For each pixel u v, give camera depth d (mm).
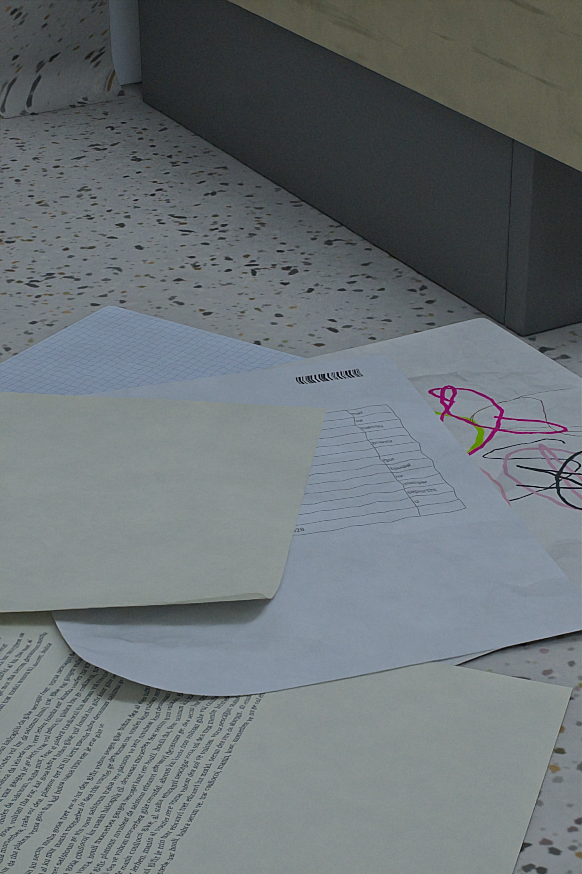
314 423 933
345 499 866
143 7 1364
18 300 1078
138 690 736
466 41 999
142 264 1124
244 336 1031
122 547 830
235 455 904
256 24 1215
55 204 1215
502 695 731
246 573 810
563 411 946
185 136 1333
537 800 675
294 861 646
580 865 644
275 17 1181
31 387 976
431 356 1005
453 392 965
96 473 890
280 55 1196
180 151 1305
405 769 690
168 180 1253
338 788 681
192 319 1052
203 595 791
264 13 1193
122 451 910
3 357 1010
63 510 859
